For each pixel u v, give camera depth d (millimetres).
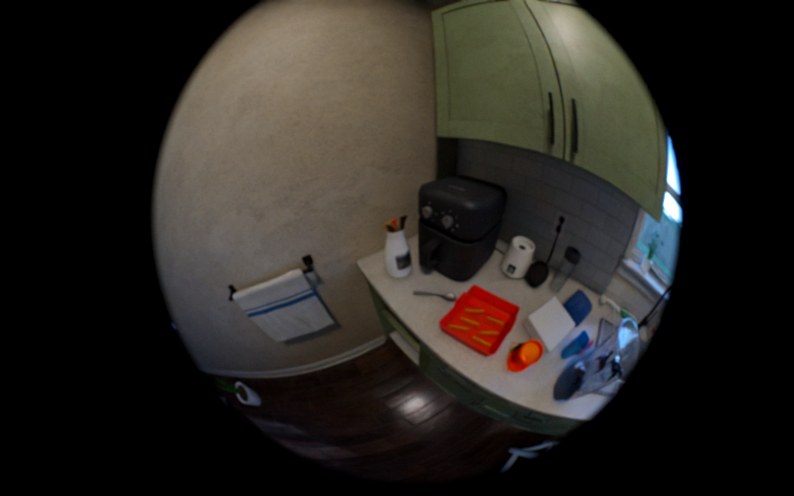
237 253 302
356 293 753
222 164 186
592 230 365
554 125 215
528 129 296
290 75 242
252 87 153
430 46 484
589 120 139
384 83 478
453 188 538
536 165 544
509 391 167
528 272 508
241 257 318
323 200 518
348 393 564
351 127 486
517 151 595
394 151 633
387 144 602
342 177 537
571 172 411
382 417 402
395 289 556
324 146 453
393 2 200
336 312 703
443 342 368
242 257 322
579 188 396
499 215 556
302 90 308
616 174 114
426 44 467
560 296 410
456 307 442
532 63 182
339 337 770
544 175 526
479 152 756
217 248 215
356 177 572
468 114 423
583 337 153
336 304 689
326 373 683
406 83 530
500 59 247
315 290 591
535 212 609
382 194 671
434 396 613
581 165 208
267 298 365
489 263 656
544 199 556
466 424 296
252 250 357
